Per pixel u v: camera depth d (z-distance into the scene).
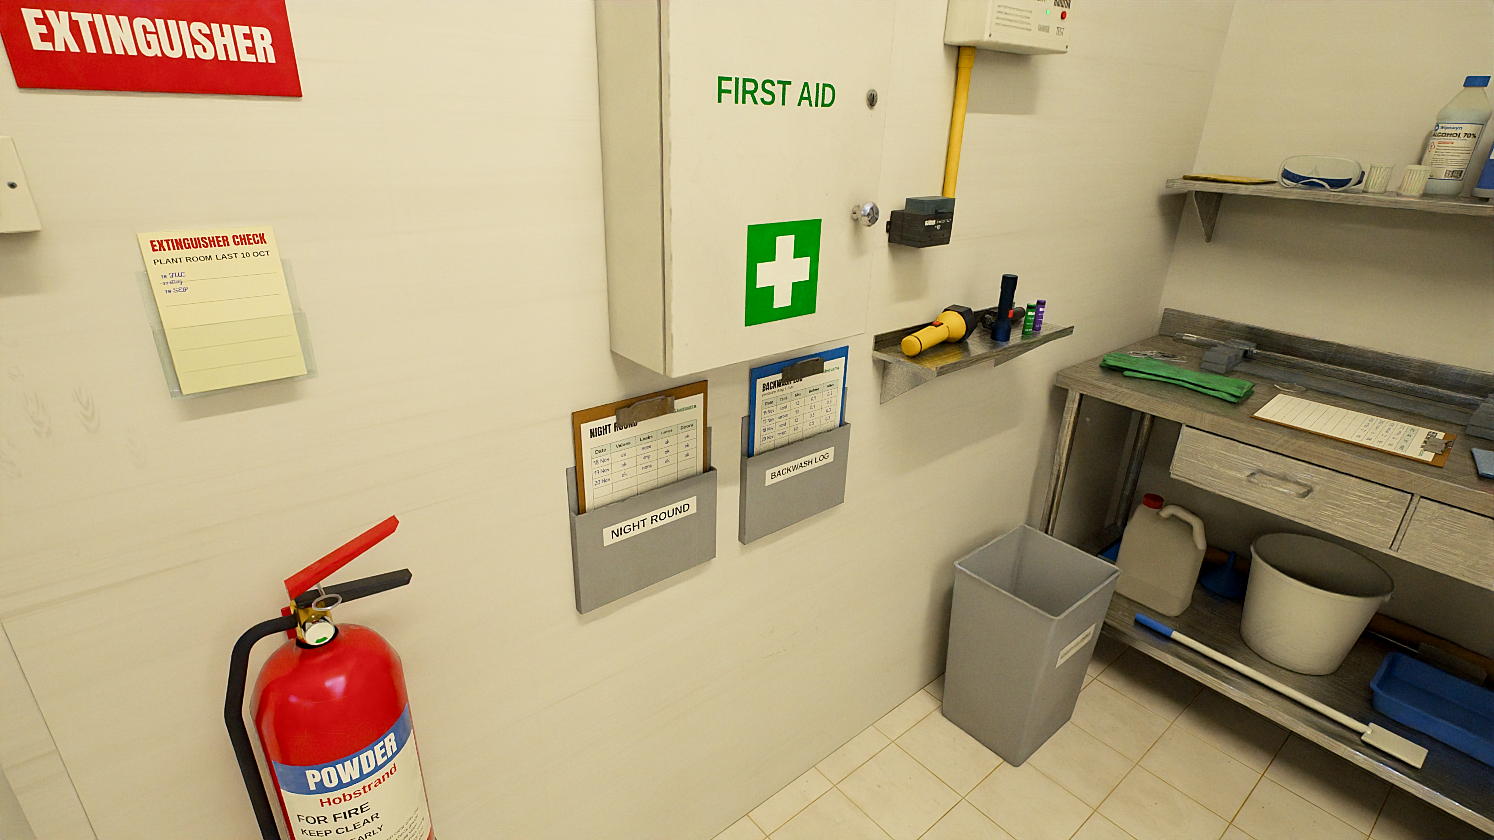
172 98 0.647
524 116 0.846
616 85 0.859
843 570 1.568
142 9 0.614
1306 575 1.898
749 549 1.346
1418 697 1.706
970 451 1.760
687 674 1.344
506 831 1.178
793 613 1.499
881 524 1.608
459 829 1.114
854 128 0.977
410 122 0.773
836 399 1.357
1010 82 1.410
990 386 1.724
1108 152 1.736
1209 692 2.015
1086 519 2.393
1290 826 1.636
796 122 0.911
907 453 1.586
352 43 0.719
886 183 1.275
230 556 0.792
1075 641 1.690
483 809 1.132
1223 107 1.986
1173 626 1.925
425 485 0.908
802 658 1.573
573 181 0.908
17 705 0.708
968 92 1.339
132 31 0.614
